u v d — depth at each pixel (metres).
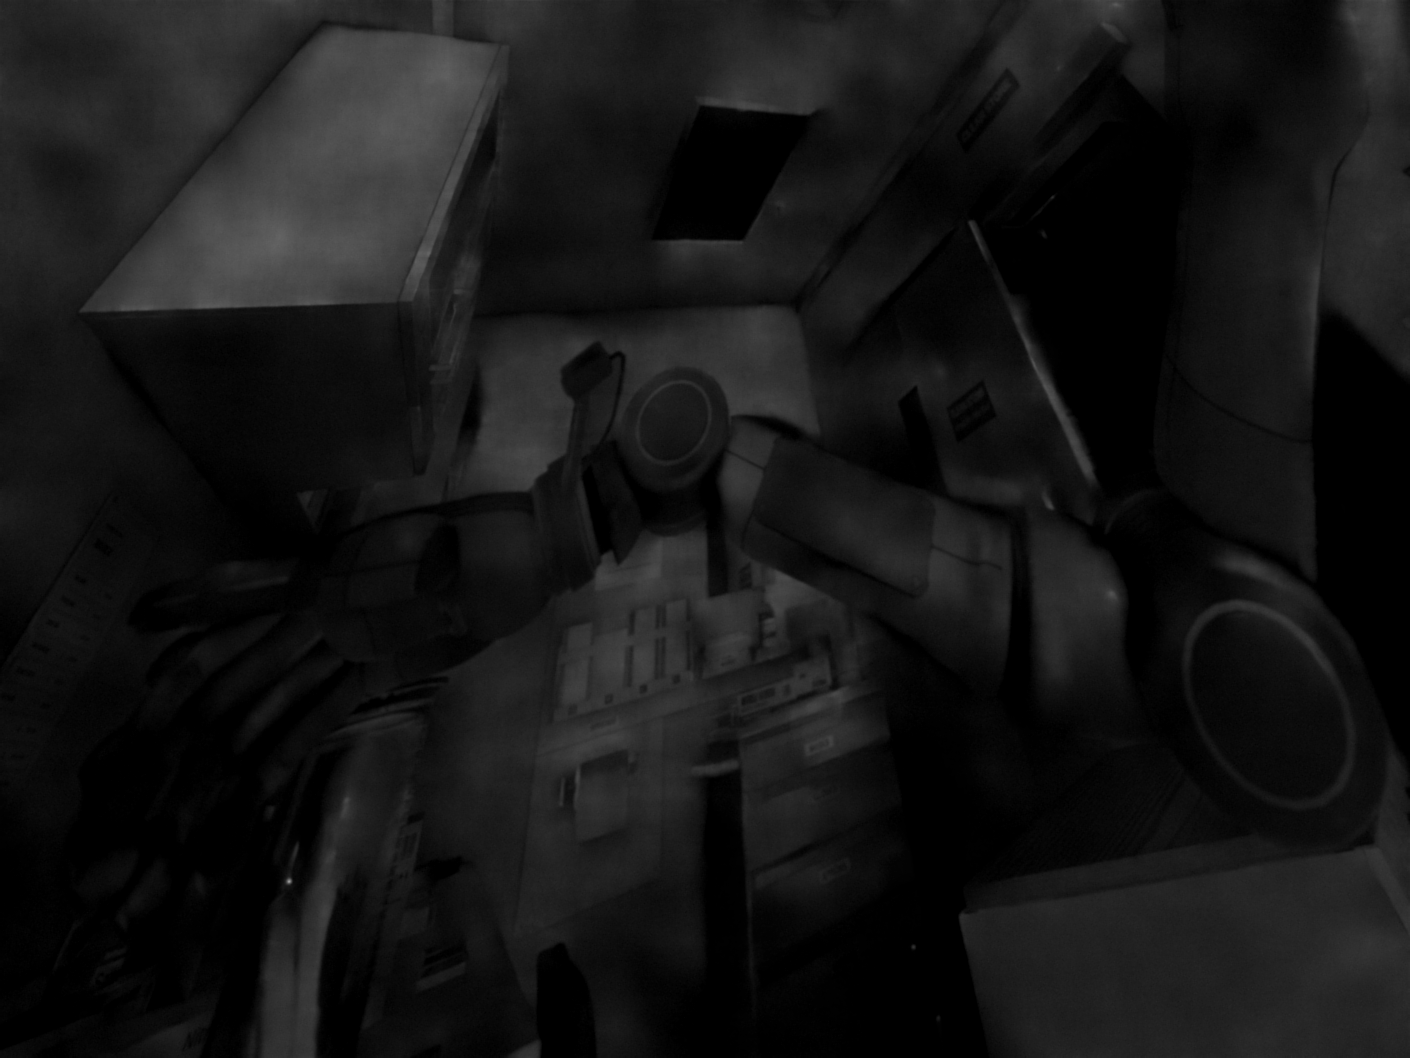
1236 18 0.356
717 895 1.864
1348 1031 0.612
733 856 1.811
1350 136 0.323
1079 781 1.128
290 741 0.275
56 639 0.692
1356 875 0.655
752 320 3.618
